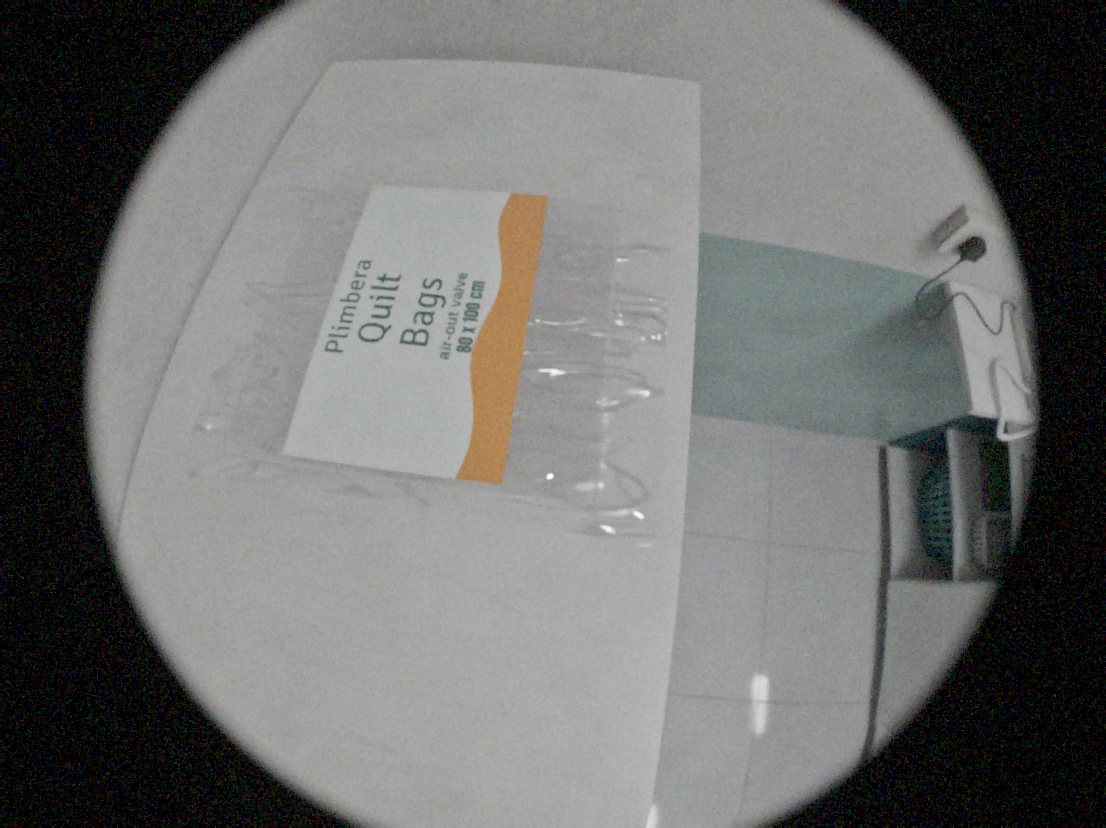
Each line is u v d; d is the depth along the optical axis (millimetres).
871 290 798
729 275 846
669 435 261
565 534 242
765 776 1361
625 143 340
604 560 237
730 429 1805
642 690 215
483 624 226
